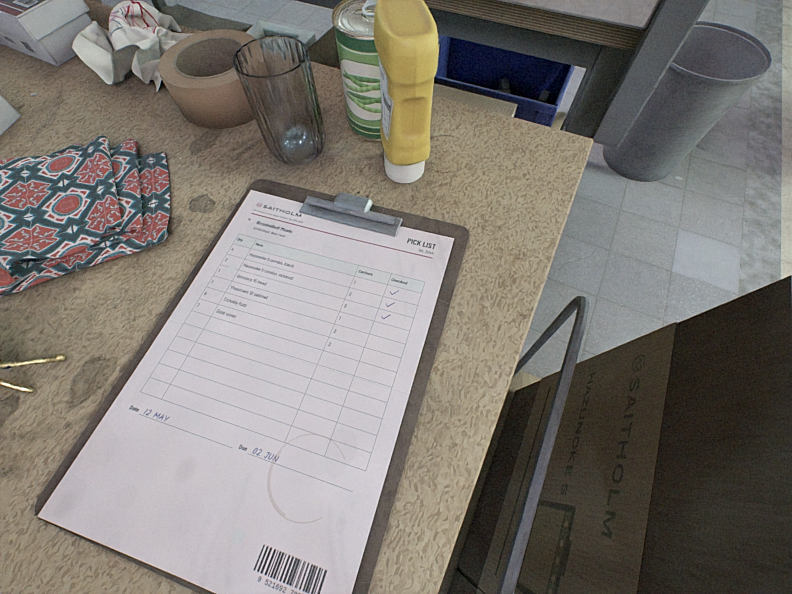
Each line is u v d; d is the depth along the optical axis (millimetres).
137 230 354
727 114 1609
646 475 446
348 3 355
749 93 1672
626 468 482
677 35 346
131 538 238
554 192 375
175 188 392
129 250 347
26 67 506
